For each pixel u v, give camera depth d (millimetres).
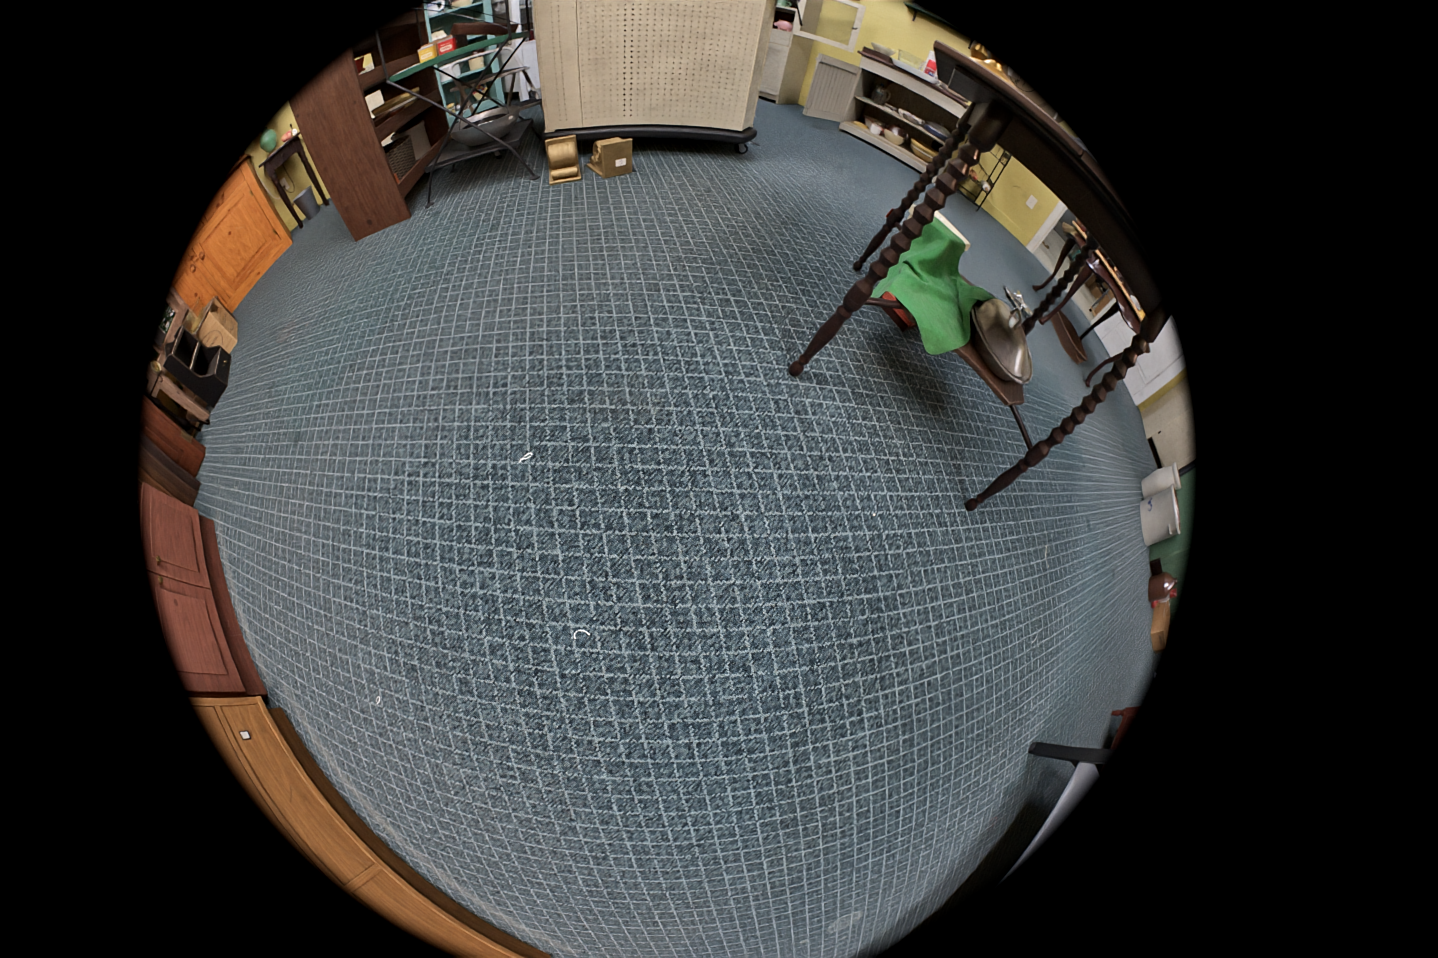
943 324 524
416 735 453
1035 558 631
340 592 531
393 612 535
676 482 655
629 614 574
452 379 709
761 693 535
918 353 816
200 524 427
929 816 402
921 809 415
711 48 631
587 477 650
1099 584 597
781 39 1160
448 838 365
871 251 813
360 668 483
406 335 752
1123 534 673
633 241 885
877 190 1214
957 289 577
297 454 623
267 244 868
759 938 279
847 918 280
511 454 657
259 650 427
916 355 813
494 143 884
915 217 349
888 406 744
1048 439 411
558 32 514
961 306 525
